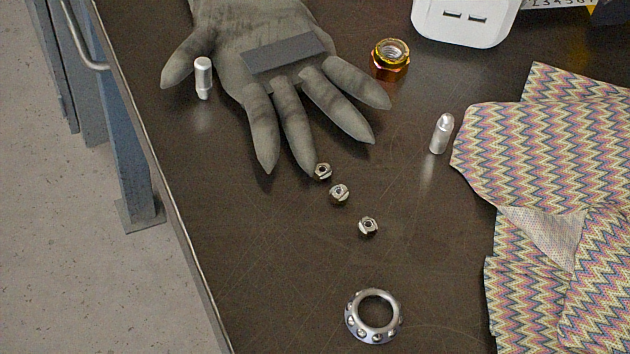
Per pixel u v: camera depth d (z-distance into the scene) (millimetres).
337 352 474
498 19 588
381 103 563
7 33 1745
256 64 565
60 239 1481
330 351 474
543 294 505
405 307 495
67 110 1493
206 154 545
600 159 561
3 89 1660
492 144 567
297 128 542
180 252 1490
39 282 1430
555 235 524
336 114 557
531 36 640
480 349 485
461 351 483
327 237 518
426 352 480
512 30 642
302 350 473
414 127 576
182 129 555
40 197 1526
